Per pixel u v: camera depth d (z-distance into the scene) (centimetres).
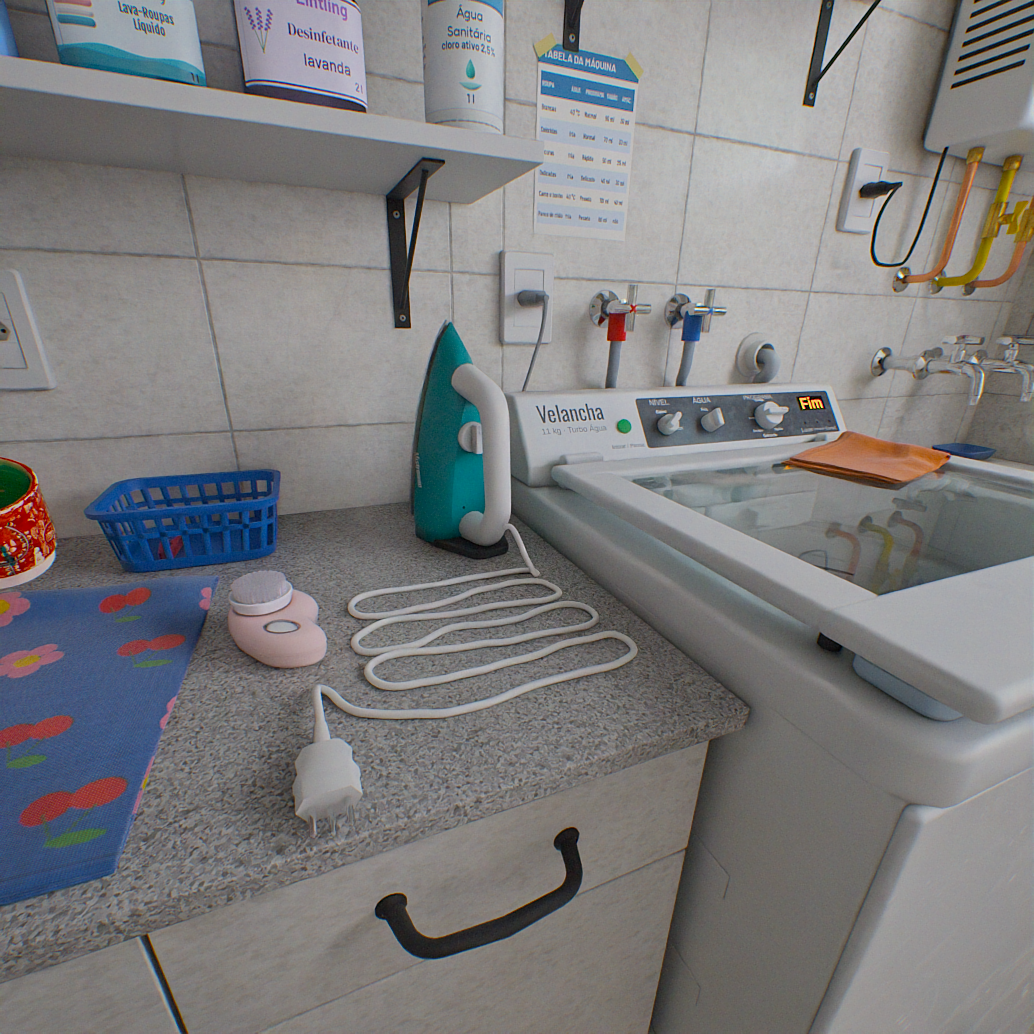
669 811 43.3
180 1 44.3
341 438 74.2
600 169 74.4
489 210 70.9
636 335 86.2
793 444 82.6
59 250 56.0
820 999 37.4
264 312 65.2
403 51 61.2
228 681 40.3
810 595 36.2
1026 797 34.9
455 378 57.9
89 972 27.4
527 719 37.1
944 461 73.7
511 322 76.2
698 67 74.6
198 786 31.3
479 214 70.6
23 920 24.2
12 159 52.3
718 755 43.6
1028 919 49.7
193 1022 31.4
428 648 43.9
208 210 59.6
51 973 26.5
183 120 41.7
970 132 86.3
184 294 61.5
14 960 23.3
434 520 63.5
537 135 69.7
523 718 37.2
